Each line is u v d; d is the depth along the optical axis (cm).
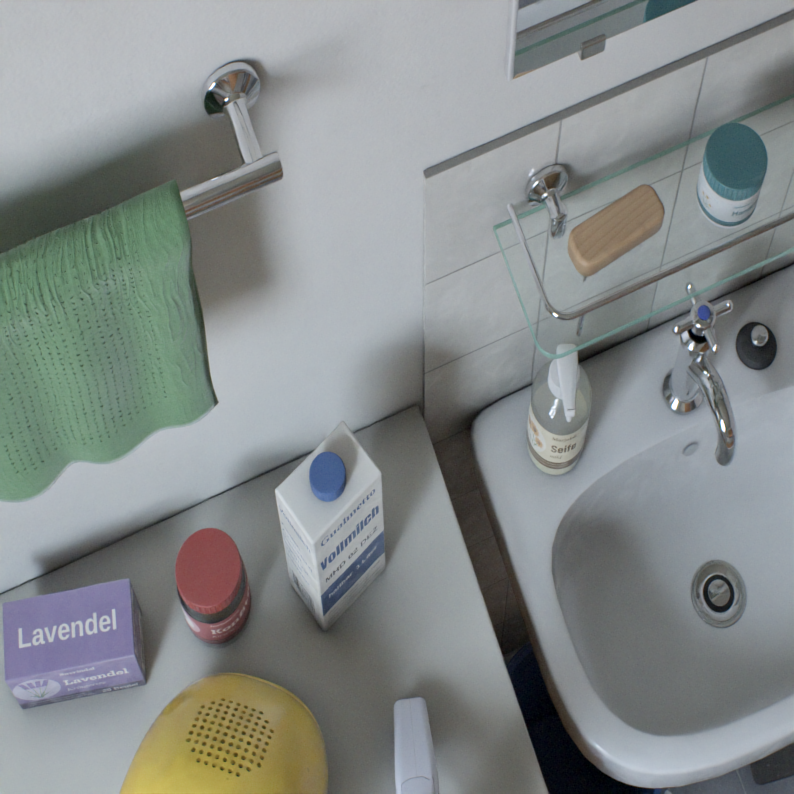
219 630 154.3
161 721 142.1
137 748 154.7
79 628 151.4
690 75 140.4
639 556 180.6
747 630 177.5
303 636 158.5
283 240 134.7
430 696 156.0
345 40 118.2
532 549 166.6
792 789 242.7
